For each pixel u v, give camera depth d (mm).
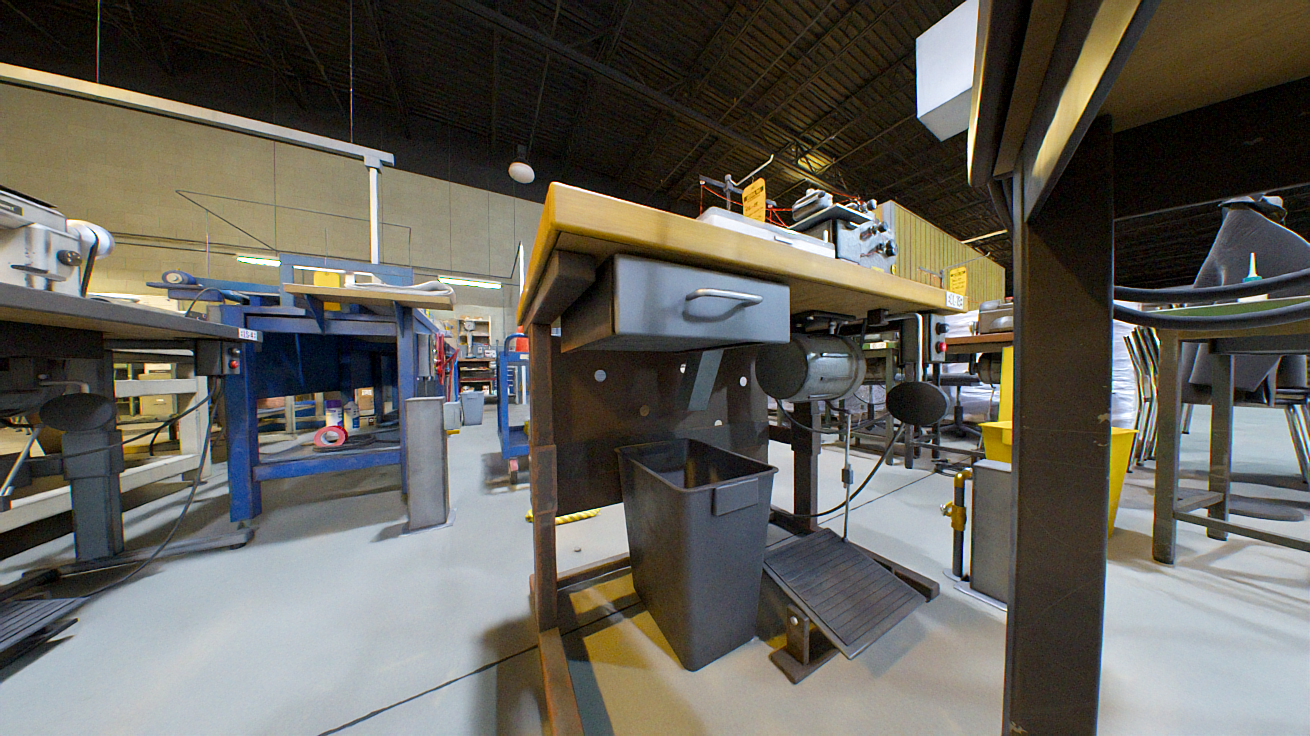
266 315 1164
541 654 573
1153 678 542
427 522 1145
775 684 557
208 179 5615
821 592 641
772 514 1147
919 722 489
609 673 583
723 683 561
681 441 924
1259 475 1550
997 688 538
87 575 868
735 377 1091
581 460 830
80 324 643
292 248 6212
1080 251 155
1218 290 161
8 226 619
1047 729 167
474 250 7855
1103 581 153
